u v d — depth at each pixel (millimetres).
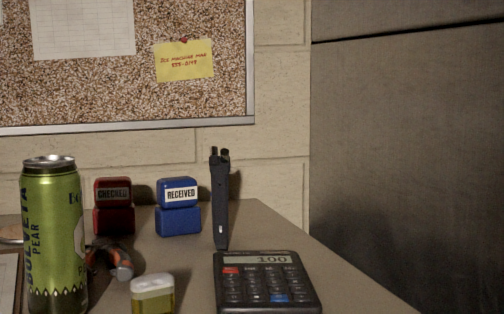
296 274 595
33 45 932
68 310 523
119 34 949
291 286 572
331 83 905
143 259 713
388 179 752
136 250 750
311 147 998
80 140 982
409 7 683
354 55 825
